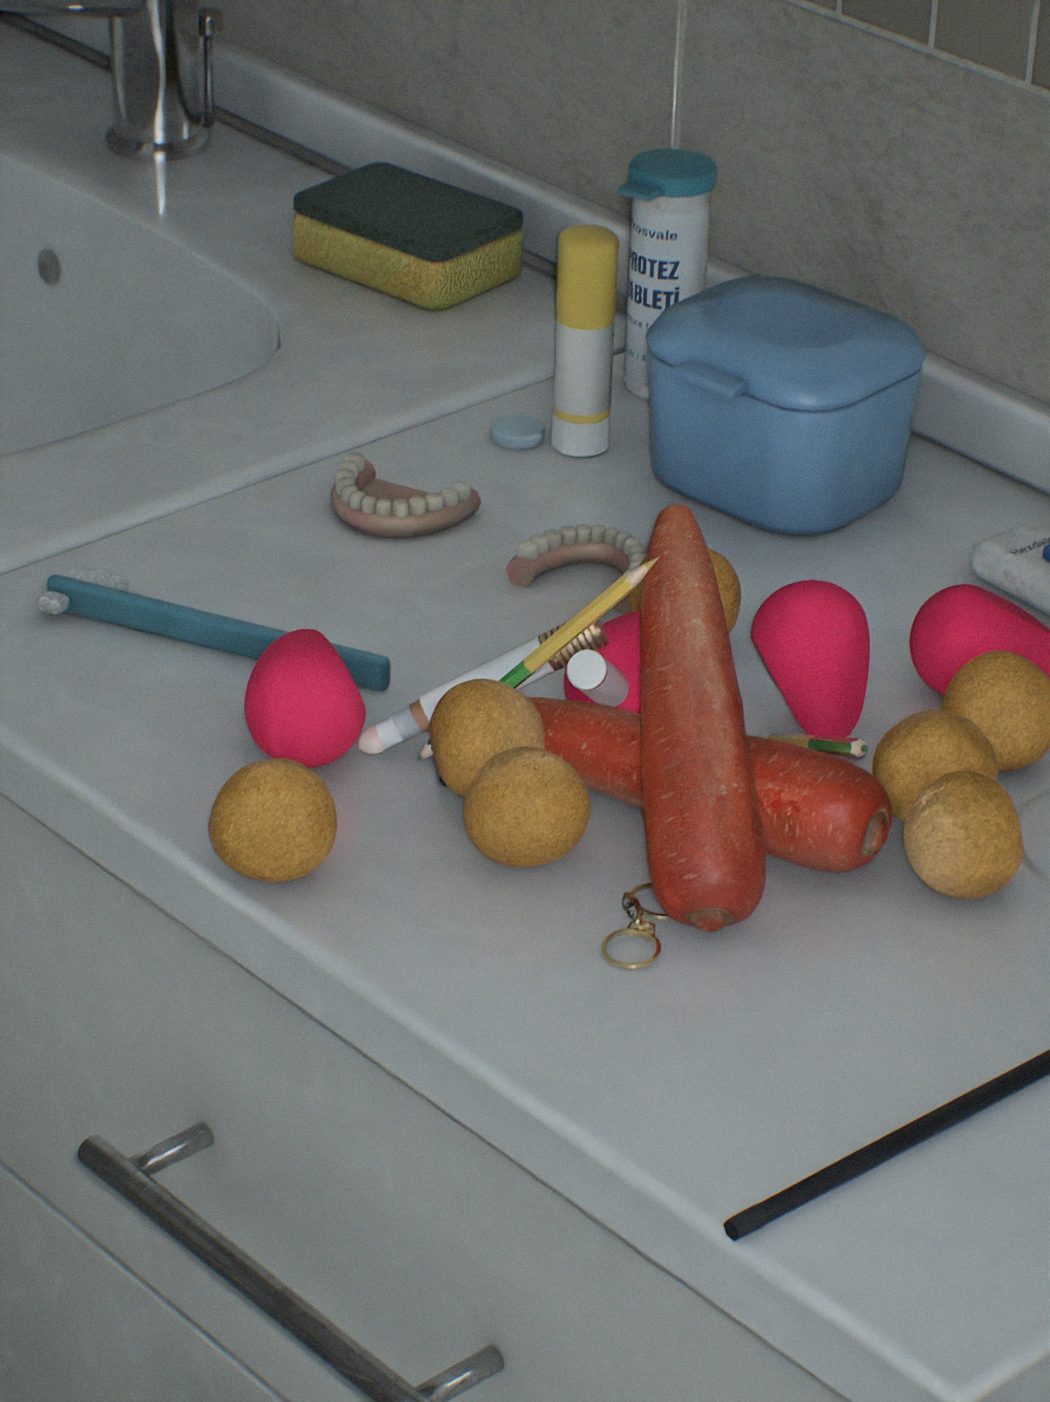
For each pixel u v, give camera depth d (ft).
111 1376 4.572
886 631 4.397
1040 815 4.026
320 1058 3.907
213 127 5.847
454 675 4.269
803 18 4.870
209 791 4.020
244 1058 4.036
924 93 4.742
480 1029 3.629
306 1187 4.025
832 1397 3.384
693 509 4.675
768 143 5.004
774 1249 3.332
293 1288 4.125
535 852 3.847
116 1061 4.277
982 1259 3.327
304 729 3.987
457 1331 3.875
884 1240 3.348
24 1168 4.567
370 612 4.402
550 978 3.713
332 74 5.729
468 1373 3.790
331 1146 3.952
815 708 4.093
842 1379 3.274
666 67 5.115
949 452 4.849
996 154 4.679
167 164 5.697
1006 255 4.725
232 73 5.835
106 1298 4.509
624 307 5.362
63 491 4.669
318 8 5.700
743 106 5.018
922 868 3.828
